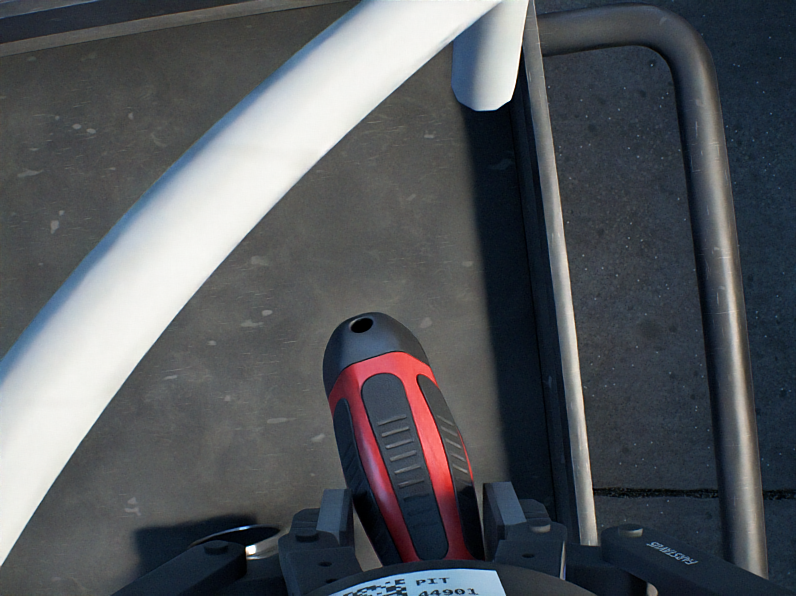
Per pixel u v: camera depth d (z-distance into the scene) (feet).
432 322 1.844
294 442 1.869
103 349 0.212
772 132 4.504
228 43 1.853
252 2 1.851
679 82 1.689
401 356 0.930
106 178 1.877
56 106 1.879
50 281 1.891
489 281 1.834
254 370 1.869
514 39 0.351
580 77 4.557
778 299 4.528
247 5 1.853
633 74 4.540
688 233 4.547
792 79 4.489
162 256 0.221
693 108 1.677
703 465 4.576
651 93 4.537
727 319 1.681
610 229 4.571
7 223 1.893
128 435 1.890
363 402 0.900
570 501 1.810
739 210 4.527
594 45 1.723
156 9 1.816
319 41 0.261
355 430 0.891
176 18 1.863
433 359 1.846
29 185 1.888
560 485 1.844
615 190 4.564
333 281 1.854
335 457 1.864
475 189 1.830
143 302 0.218
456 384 1.844
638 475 4.599
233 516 1.881
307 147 0.247
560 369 1.713
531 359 1.834
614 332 4.585
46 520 1.908
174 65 1.861
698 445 4.575
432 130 1.832
